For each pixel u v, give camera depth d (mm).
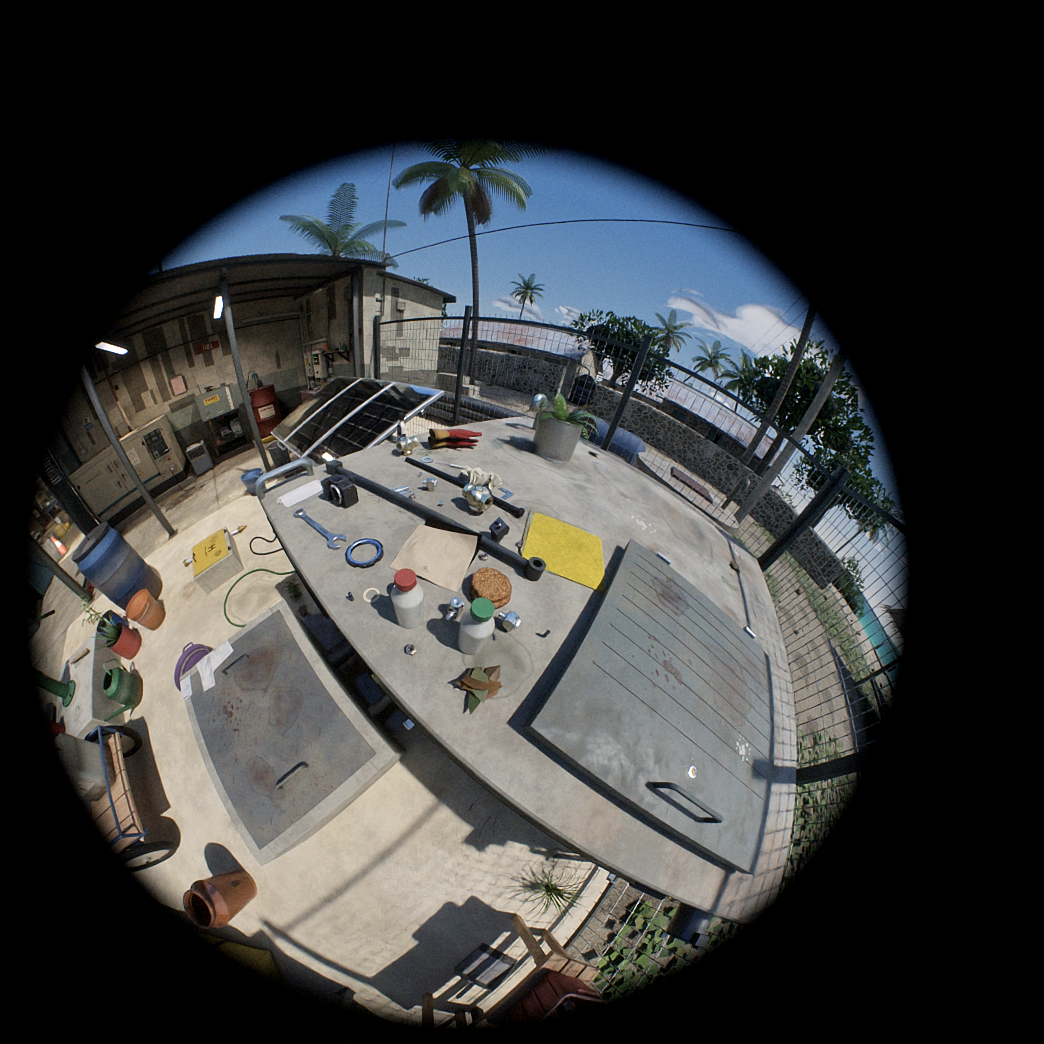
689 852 202
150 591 1128
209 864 377
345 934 378
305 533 610
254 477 2054
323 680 835
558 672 456
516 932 473
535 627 518
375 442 1510
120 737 411
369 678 1275
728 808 216
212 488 2299
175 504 2031
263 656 829
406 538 641
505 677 440
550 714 358
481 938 452
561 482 1000
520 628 512
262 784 532
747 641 503
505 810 917
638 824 263
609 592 548
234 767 532
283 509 669
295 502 692
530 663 463
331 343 2489
